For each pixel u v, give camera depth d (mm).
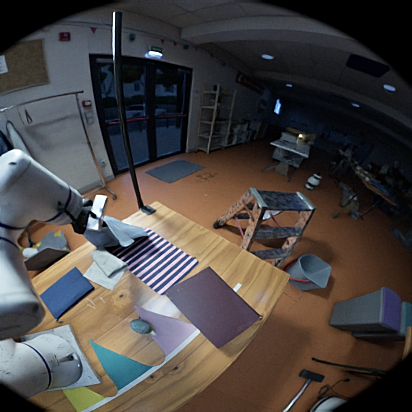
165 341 295
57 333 243
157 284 425
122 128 359
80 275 413
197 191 2013
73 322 293
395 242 1467
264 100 3890
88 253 481
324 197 2262
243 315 314
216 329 287
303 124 6320
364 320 463
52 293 344
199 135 2888
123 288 405
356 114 2655
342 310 740
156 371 221
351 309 657
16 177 112
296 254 1336
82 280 400
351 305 690
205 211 1729
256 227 802
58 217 209
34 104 687
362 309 555
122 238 467
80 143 1397
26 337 195
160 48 904
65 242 1153
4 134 595
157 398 150
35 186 144
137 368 221
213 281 389
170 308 372
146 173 2323
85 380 152
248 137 4207
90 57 646
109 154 1867
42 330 242
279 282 440
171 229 594
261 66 1925
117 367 214
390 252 1299
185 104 2134
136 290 405
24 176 123
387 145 3512
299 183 2533
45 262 974
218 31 633
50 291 347
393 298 406
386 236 1582
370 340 437
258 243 1430
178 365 241
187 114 2339
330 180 2993
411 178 3204
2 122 566
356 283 1015
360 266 1174
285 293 1032
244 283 440
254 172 2630
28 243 1077
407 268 1007
